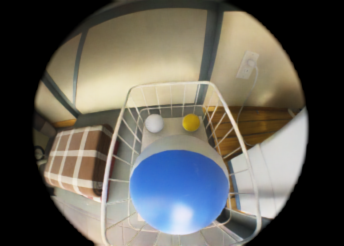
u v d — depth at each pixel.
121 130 0.388
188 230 0.089
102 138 0.262
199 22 0.182
